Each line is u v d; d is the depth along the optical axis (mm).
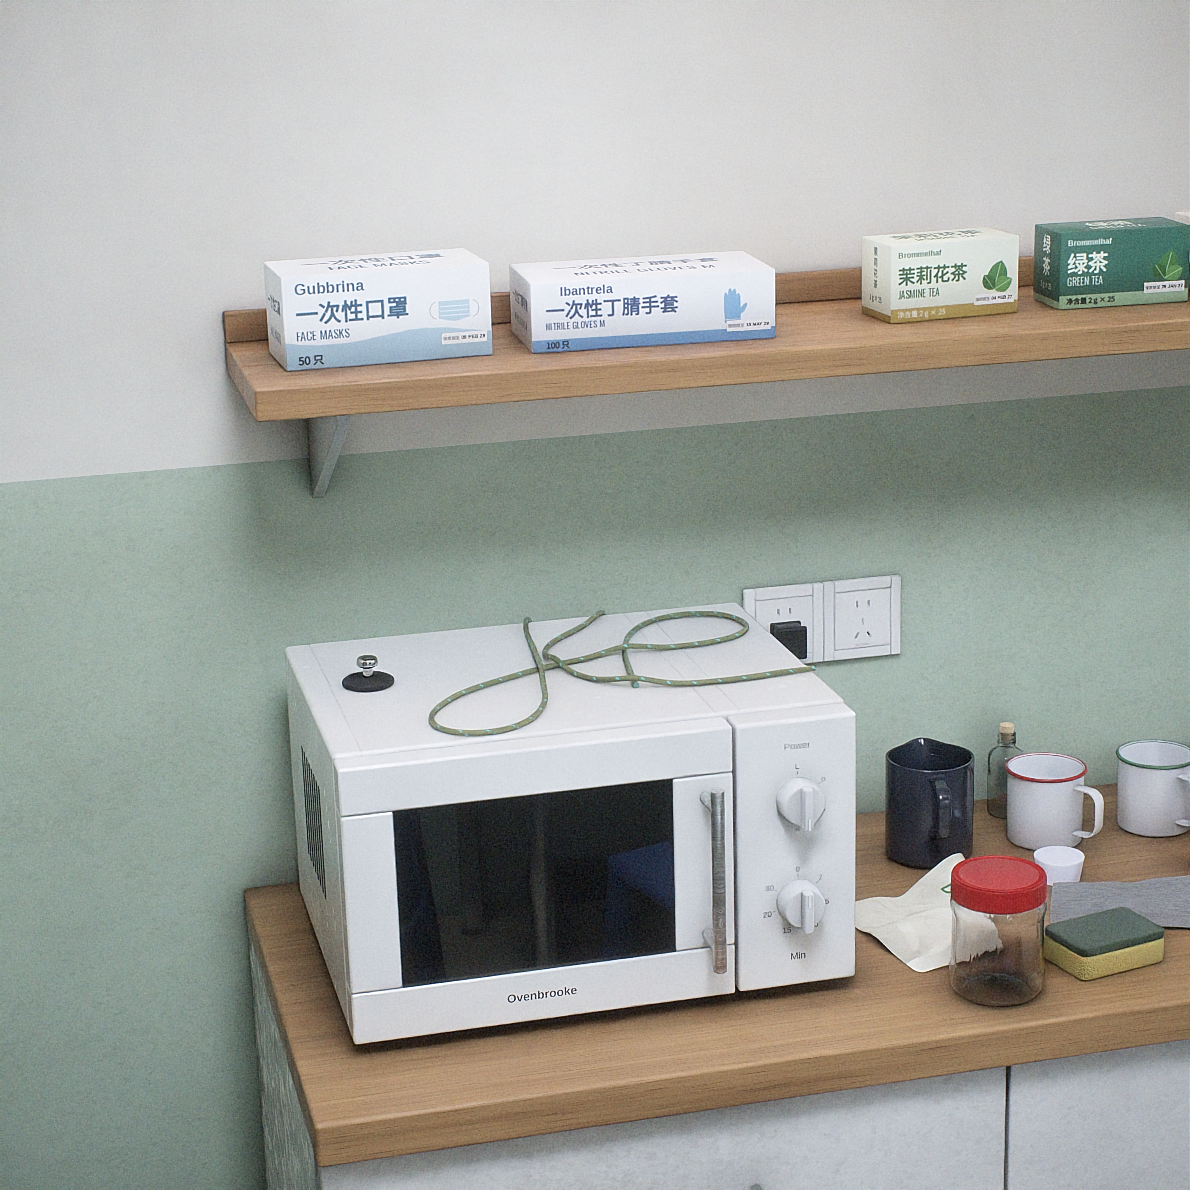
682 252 2453
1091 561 2656
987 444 2590
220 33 2288
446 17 2335
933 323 2354
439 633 2423
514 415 2455
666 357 2228
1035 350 2312
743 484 2535
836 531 2574
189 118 2302
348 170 2351
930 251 2350
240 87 2306
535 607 2515
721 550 2548
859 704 2634
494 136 2376
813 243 2484
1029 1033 2178
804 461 2544
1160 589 2686
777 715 2168
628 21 2378
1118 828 2604
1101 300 2410
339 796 2075
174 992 2531
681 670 2290
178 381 2365
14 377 2326
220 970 2537
